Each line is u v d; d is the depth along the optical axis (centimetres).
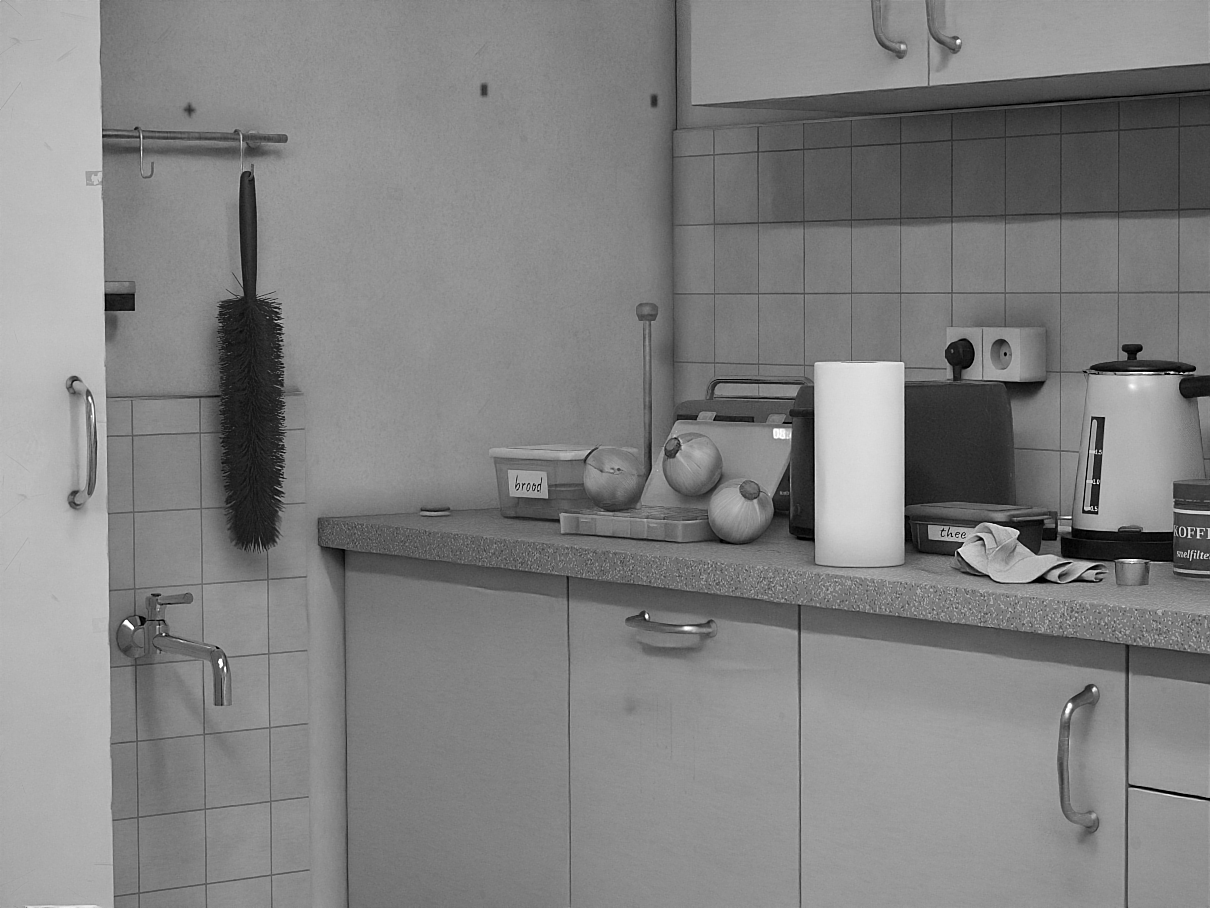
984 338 395.2
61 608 344.3
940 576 330.4
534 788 387.7
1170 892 301.4
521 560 381.1
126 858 403.6
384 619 414.5
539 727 386.4
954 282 406.0
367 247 422.8
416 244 427.6
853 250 421.9
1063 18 343.3
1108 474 348.6
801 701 345.3
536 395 440.7
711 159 446.0
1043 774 314.9
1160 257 376.5
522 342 438.9
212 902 411.6
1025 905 317.7
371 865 419.5
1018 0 348.9
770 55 384.2
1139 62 334.4
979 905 323.3
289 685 417.3
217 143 408.3
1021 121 394.9
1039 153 392.5
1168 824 301.3
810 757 344.4
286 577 416.3
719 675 356.9
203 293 408.0
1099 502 349.2
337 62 418.8
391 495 426.8
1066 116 388.4
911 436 371.7
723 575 349.2
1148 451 347.1
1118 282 382.3
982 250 401.5
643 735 369.1
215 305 409.1
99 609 347.1
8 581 340.3
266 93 412.4
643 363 438.3
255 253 404.2
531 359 439.9
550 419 442.4
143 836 405.0
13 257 339.0
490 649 394.4
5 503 339.7
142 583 403.4
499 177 435.4
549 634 383.9
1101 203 384.1
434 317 429.8
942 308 408.1
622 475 384.6
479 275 434.0
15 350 339.6
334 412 420.8
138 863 404.7
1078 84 358.4
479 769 397.5
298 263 416.4
